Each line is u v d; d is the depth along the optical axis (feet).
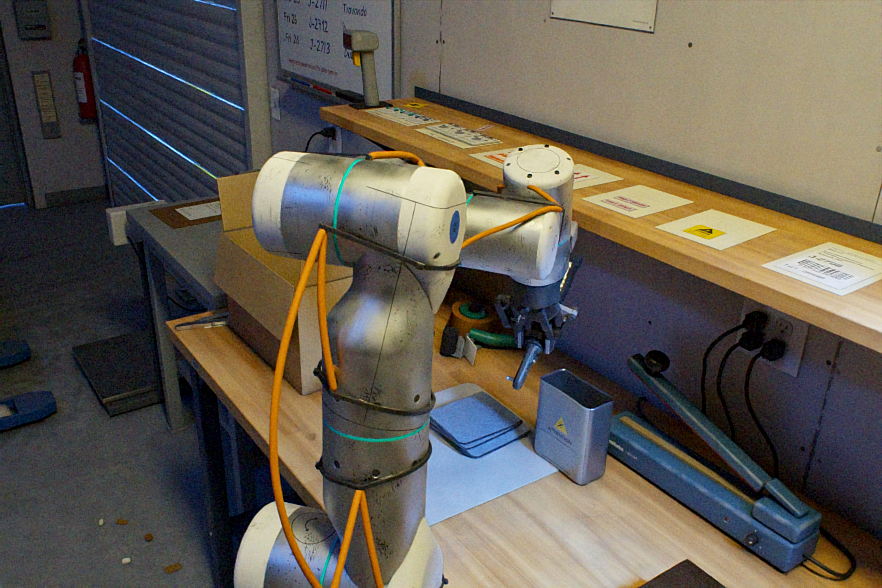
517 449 5.253
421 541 2.647
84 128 18.188
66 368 11.869
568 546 4.459
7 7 16.527
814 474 4.915
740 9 4.636
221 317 6.857
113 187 17.540
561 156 3.663
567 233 3.827
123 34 14.591
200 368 6.221
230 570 7.806
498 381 6.051
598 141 5.667
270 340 6.049
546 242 3.410
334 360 2.385
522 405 5.757
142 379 11.165
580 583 4.210
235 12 10.251
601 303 6.121
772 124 4.630
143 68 13.935
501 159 5.511
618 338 6.054
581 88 5.799
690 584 3.842
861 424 4.588
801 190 4.573
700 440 5.415
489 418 5.425
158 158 14.293
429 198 2.233
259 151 10.517
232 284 6.226
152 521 8.917
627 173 5.292
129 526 8.835
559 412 4.934
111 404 10.727
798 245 4.150
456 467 5.064
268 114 10.407
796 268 3.851
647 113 5.357
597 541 4.501
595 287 6.136
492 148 5.799
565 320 4.218
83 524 8.846
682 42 5.009
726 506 4.505
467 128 6.347
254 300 5.928
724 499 4.540
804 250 4.077
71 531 8.742
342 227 2.297
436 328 6.818
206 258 8.095
